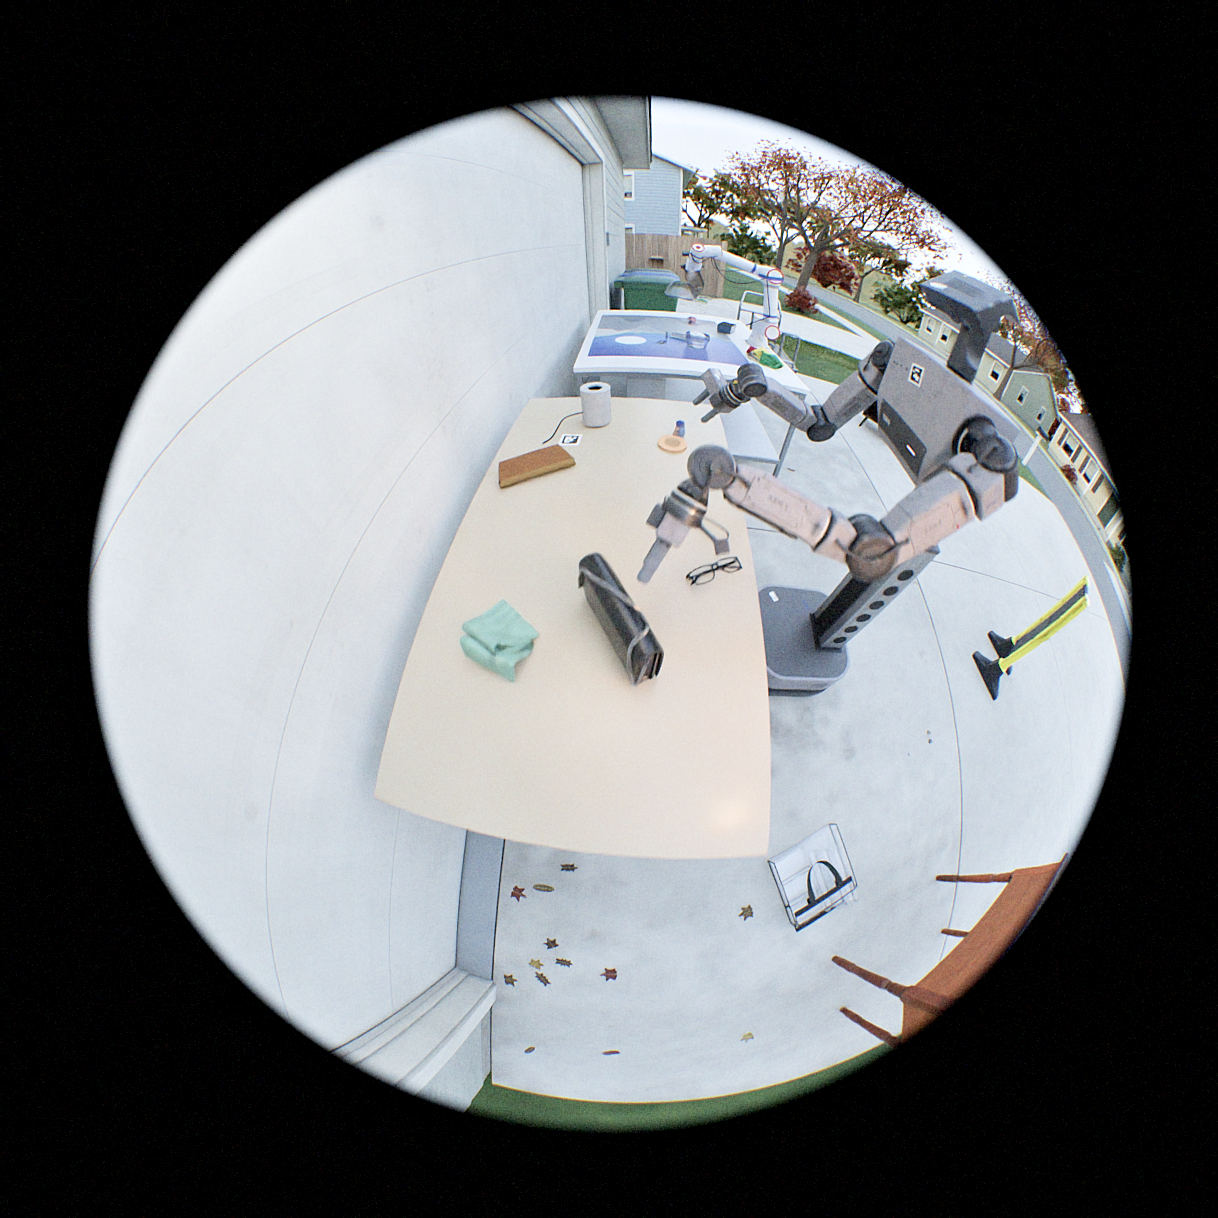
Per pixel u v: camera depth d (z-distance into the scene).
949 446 0.377
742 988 0.766
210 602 0.265
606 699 0.646
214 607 0.274
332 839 0.474
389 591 0.744
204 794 0.203
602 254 2.029
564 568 0.799
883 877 0.935
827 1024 0.524
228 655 0.302
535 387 1.582
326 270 0.251
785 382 1.490
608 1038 0.655
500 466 0.969
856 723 1.333
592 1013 0.740
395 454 0.688
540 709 0.638
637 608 0.582
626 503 0.903
